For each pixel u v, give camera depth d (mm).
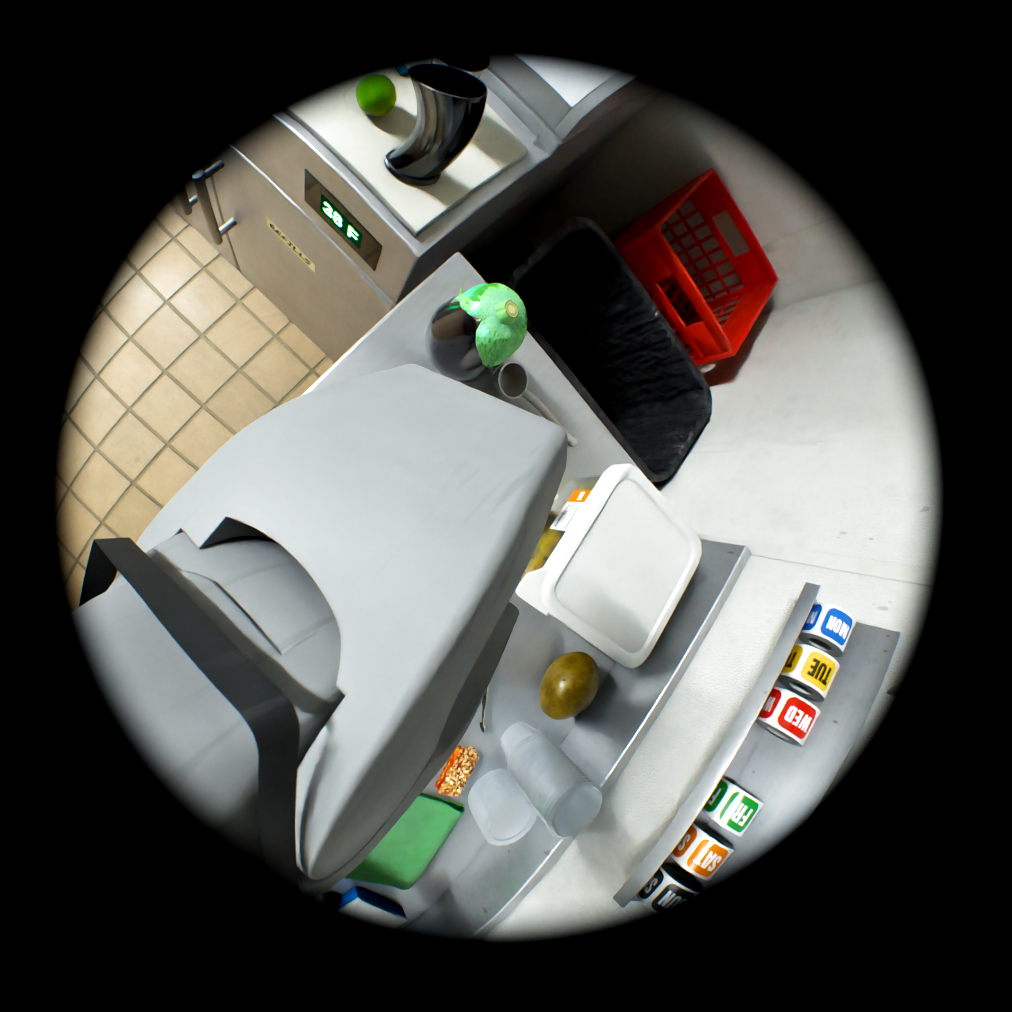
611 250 725
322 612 78
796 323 877
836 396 643
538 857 451
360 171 395
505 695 516
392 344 431
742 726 360
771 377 819
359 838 74
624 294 788
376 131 397
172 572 73
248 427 96
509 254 1454
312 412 99
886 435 516
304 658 67
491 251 1000
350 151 388
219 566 78
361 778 57
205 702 54
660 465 838
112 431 961
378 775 63
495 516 78
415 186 423
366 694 62
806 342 803
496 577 73
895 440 498
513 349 354
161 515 86
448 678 73
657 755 471
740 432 780
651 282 808
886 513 450
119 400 964
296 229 570
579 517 430
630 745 486
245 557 83
